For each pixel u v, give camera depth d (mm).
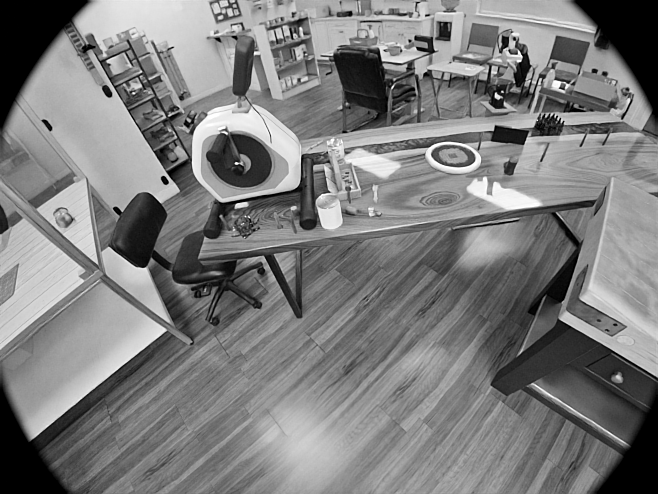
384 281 1703
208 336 1632
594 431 859
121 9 3301
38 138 3446
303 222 964
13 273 1098
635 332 508
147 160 2395
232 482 1106
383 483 1039
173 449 1222
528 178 1020
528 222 1822
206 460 1179
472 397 1203
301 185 1067
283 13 3486
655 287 541
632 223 656
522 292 1498
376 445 1144
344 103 2703
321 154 1319
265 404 1332
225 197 1024
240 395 1377
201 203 2565
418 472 1044
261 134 843
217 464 1163
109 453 1219
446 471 1026
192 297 1845
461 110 3067
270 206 1129
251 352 1529
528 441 1028
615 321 535
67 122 1756
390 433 1168
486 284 1574
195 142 842
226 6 4330
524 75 1000
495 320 1424
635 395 616
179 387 1440
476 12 3054
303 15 3438
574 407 904
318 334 1544
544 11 2520
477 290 1559
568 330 673
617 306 526
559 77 2491
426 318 1505
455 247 1784
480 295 1536
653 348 487
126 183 2360
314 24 4670
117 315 1554
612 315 536
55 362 1383
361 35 2970
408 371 1338
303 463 1134
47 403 1211
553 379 992
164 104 4650
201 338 1629
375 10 4074
